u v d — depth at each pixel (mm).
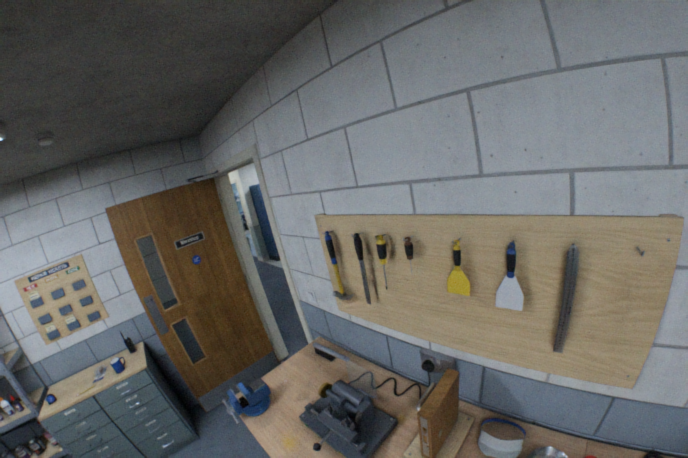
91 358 1394
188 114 1441
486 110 549
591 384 503
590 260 450
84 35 422
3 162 732
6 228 987
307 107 978
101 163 1509
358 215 939
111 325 1549
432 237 749
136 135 1424
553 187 494
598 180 416
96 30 432
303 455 768
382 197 868
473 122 585
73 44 426
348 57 770
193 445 1547
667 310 339
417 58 618
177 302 1972
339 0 702
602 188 414
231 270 2165
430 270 791
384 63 691
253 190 5636
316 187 1099
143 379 1375
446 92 602
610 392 461
